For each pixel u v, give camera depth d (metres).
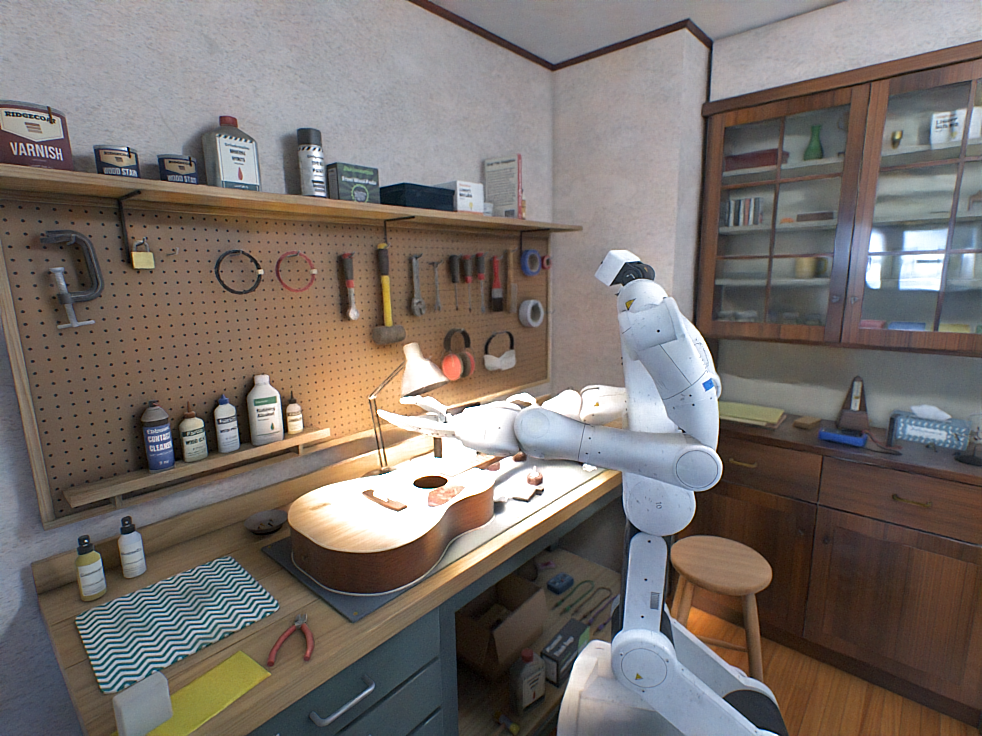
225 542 1.280
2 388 1.031
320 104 1.464
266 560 1.196
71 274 1.058
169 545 1.261
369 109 1.584
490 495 1.339
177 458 1.248
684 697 1.187
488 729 1.542
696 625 2.211
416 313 1.707
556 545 2.533
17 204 0.986
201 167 1.253
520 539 1.297
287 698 0.841
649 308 0.891
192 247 1.220
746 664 1.992
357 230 1.552
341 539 1.073
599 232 2.214
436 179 1.819
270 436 1.349
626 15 1.805
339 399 1.572
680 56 1.884
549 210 2.347
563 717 1.400
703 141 2.107
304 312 1.453
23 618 1.098
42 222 1.015
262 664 0.878
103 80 1.095
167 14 1.167
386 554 1.039
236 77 1.290
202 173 1.257
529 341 2.274
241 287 1.315
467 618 1.743
